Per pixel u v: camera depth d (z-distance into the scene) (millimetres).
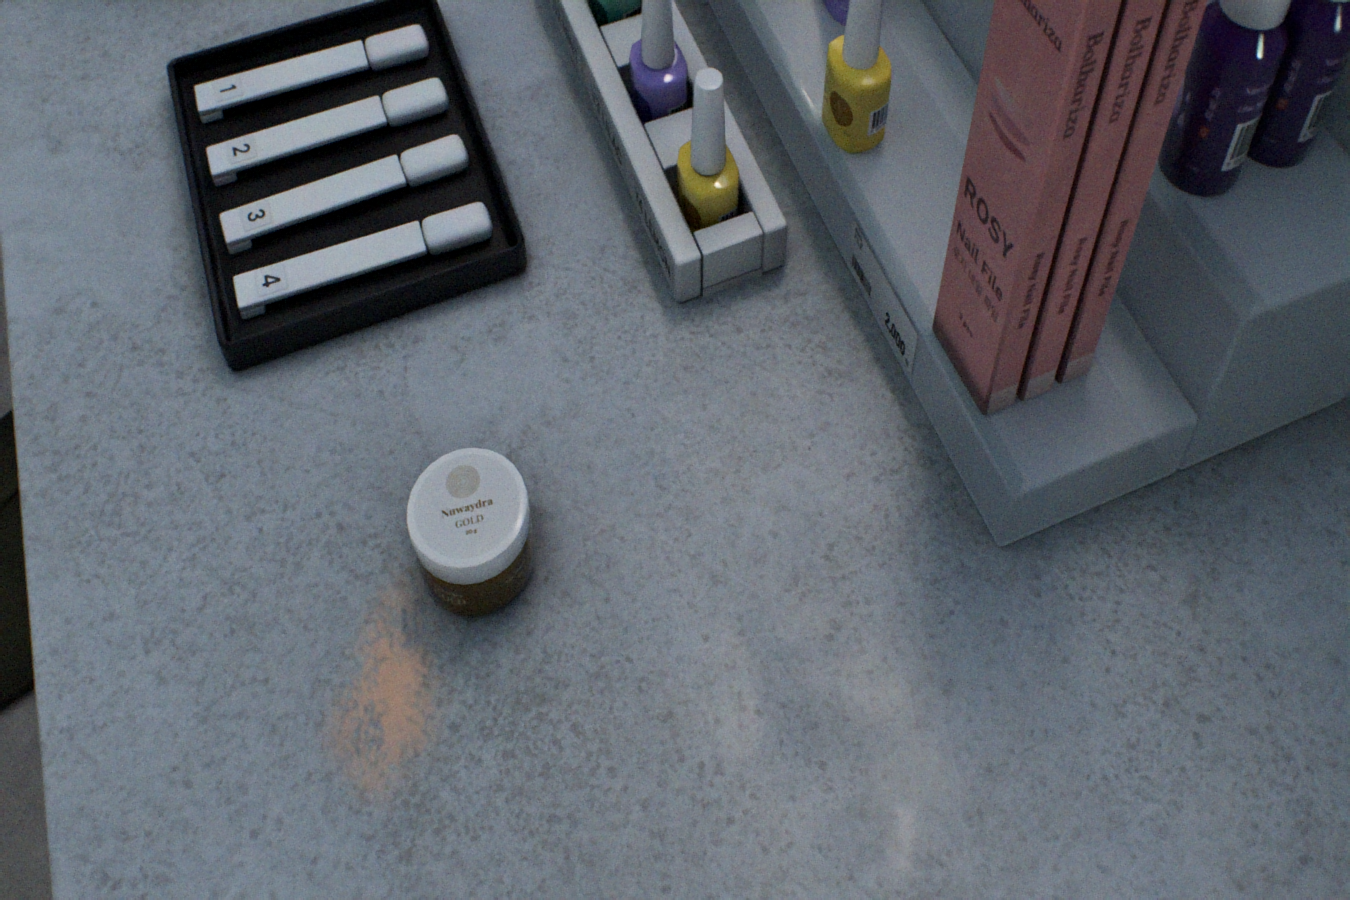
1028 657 461
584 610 472
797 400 521
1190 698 453
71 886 422
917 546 485
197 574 481
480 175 582
